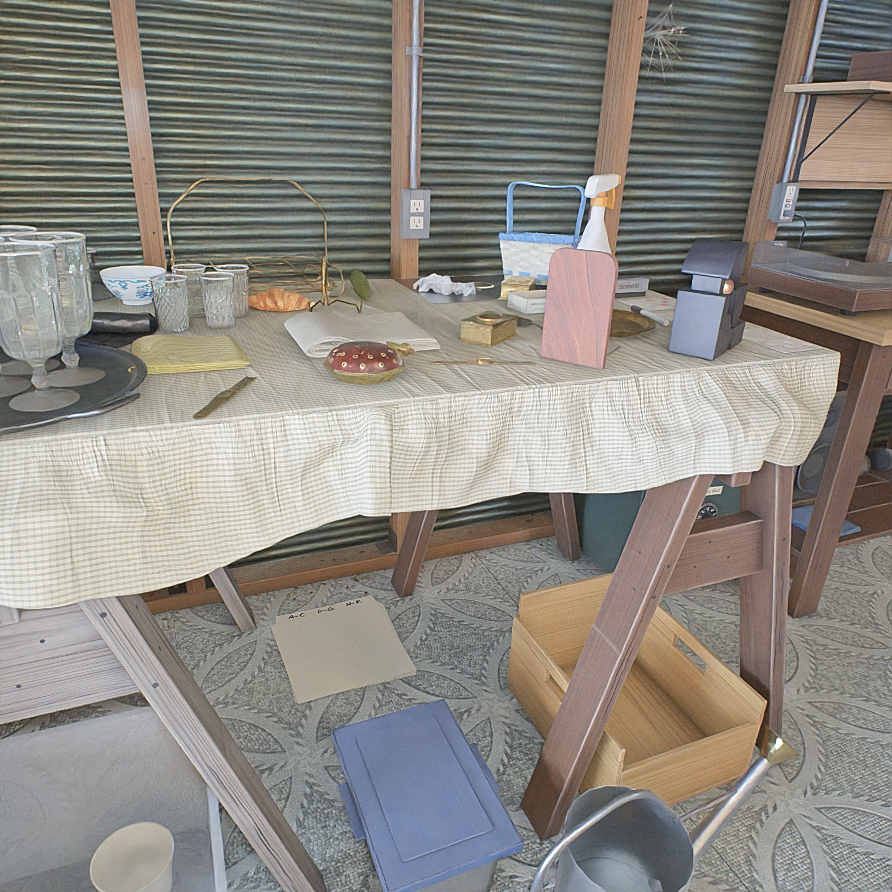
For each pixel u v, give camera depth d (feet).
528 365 3.731
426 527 6.493
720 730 5.099
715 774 4.800
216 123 5.294
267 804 3.622
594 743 4.262
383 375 3.318
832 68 7.238
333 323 3.971
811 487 7.337
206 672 5.699
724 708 5.031
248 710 5.349
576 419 3.568
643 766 4.416
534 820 4.534
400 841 3.833
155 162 5.224
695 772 4.688
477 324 4.023
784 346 4.259
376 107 5.677
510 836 3.901
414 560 6.589
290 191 5.667
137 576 2.714
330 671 5.744
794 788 4.898
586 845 4.085
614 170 6.388
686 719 5.390
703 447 3.611
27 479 2.550
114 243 5.341
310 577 6.826
